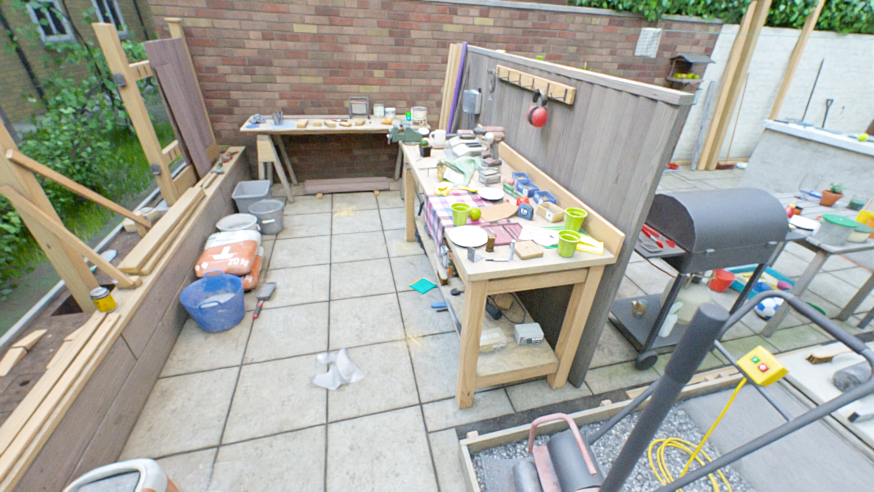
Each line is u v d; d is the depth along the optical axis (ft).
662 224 6.015
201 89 11.364
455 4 11.956
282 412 5.779
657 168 4.228
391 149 13.959
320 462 5.159
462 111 10.967
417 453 5.336
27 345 5.046
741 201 5.849
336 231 10.727
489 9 12.307
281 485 4.879
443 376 6.526
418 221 9.985
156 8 10.112
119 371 5.247
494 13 12.399
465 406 5.962
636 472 5.089
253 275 8.166
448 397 6.185
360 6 11.309
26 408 4.073
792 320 8.361
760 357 3.740
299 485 4.891
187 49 10.471
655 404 1.931
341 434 5.520
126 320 5.444
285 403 5.914
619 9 13.374
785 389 6.358
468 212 5.212
